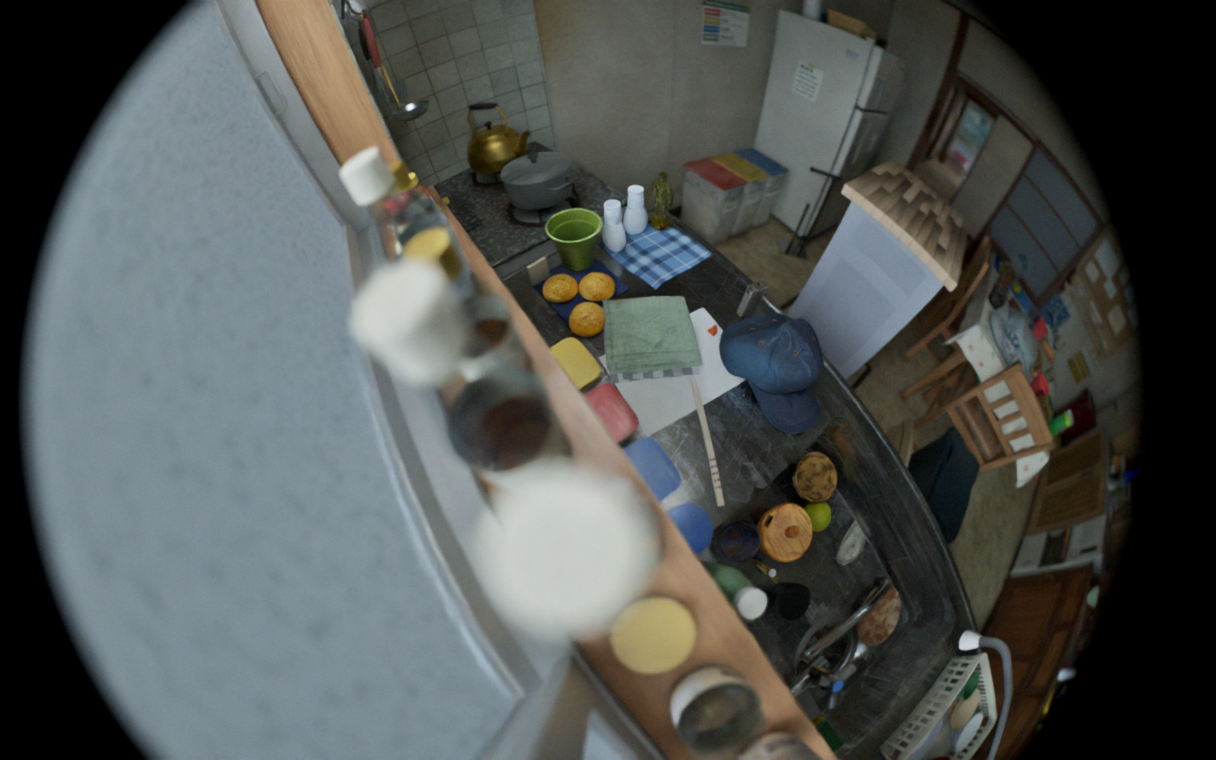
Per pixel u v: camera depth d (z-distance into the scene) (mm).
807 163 1344
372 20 386
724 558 582
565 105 1005
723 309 663
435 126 835
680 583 259
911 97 1060
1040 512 668
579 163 1292
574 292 685
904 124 1339
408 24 462
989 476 1021
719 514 513
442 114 810
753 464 538
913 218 640
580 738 129
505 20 591
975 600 770
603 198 833
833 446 614
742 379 599
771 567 607
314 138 298
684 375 612
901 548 487
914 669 327
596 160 1318
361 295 373
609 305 667
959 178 2530
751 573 609
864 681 425
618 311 666
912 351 1318
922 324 1460
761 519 602
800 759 123
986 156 980
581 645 245
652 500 289
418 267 99
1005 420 598
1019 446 581
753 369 539
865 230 752
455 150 957
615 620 245
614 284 685
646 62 934
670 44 872
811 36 690
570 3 602
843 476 615
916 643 386
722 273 702
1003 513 899
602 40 786
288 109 229
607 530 64
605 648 242
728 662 224
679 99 1168
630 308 666
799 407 527
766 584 594
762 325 544
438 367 112
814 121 1104
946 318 1017
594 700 189
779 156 1477
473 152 824
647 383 614
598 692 207
